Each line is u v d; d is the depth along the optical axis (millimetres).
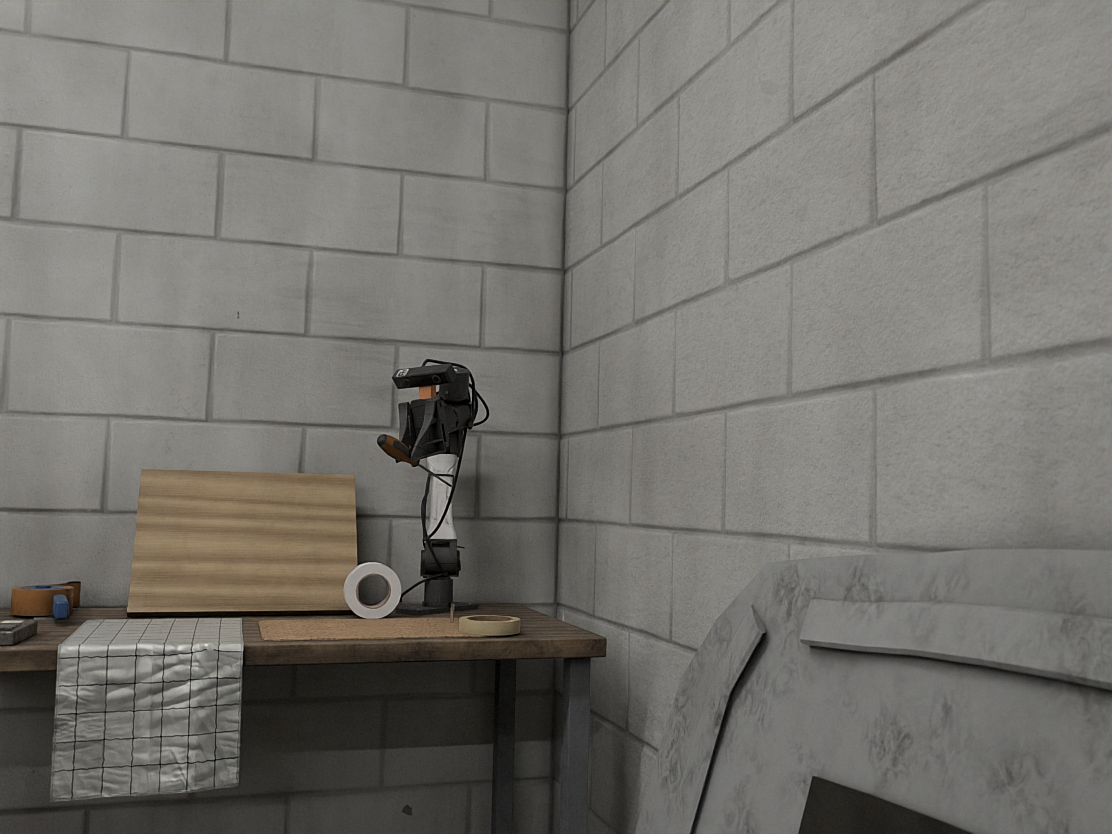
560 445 2513
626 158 2171
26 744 2120
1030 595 978
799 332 1476
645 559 1976
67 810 2136
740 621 1392
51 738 2135
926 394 1202
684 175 1883
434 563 2200
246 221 2320
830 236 1411
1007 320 1081
